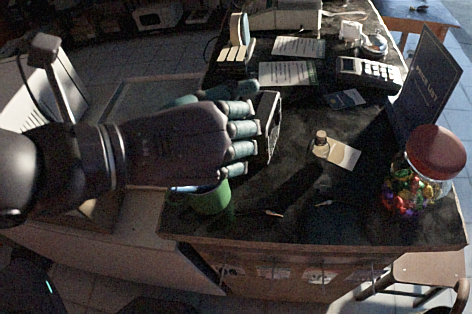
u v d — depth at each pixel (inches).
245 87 10.70
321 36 30.78
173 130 8.94
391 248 16.29
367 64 24.72
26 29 131.16
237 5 38.73
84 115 36.81
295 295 40.87
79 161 7.30
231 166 10.38
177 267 29.96
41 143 7.38
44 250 41.84
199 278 34.10
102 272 48.53
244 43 28.83
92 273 55.95
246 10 33.22
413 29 53.44
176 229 18.64
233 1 39.38
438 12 50.95
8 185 5.96
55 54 7.48
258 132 11.33
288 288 35.75
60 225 26.42
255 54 29.82
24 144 6.72
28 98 26.51
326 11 34.20
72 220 23.89
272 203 18.51
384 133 21.18
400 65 26.18
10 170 6.03
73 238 27.44
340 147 20.90
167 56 104.08
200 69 95.26
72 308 51.26
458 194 55.20
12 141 6.38
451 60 13.62
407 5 53.43
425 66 16.81
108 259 34.03
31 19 109.78
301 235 17.28
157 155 8.82
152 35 117.88
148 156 8.76
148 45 112.42
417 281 31.64
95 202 22.74
